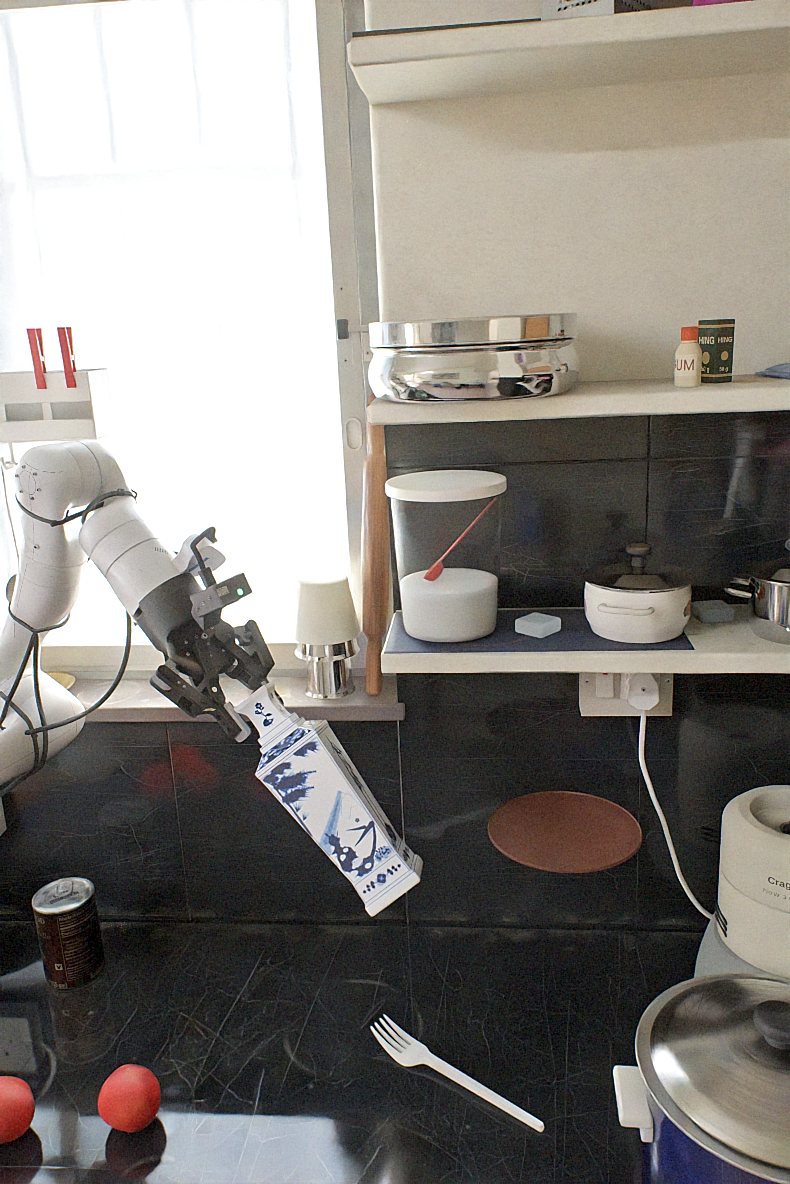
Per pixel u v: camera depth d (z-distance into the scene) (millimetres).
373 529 1189
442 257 1057
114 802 1291
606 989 1161
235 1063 1074
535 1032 1098
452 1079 1029
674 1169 776
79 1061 1090
